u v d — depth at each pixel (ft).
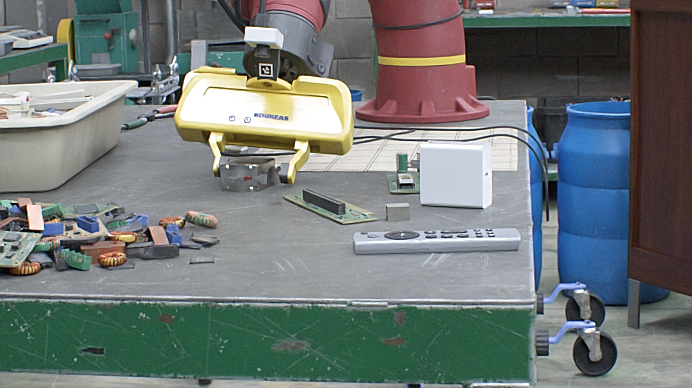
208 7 20.354
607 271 12.822
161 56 20.630
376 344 2.969
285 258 3.379
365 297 2.969
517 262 3.251
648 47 11.571
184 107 4.518
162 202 4.216
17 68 15.847
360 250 3.390
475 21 17.301
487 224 3.717
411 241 3.383
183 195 4.329
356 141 5.422
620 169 12.588
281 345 3.005
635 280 12.053
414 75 6.031
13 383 11.089
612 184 12.637
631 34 11.678
